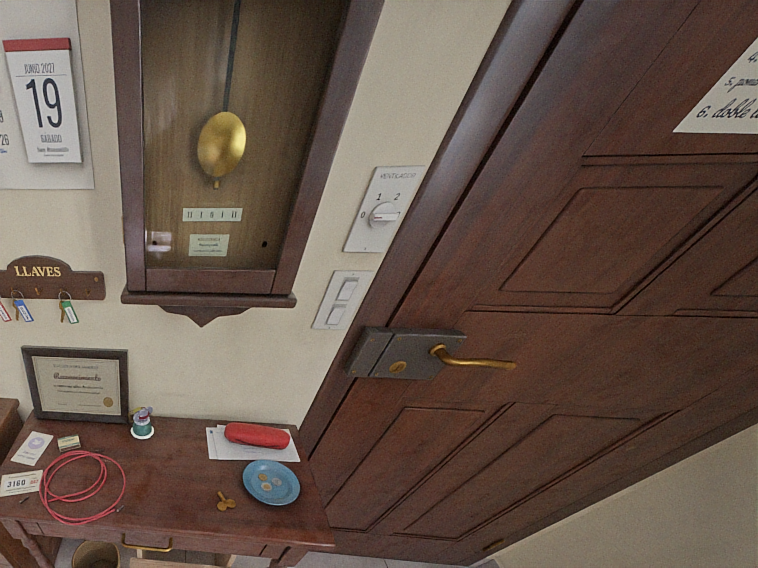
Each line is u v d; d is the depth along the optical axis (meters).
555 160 0.430
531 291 0.551
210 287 0.511
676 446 0.752
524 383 0.678
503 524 1.066
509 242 0.502
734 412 0.671
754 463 0.710
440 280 0.552
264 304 0.512
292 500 0.643
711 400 0.657
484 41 0.373
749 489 0.714
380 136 0.440
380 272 0.557
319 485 1.023
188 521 0.633
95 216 0.550
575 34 0.356
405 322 0.612
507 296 0.565
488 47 0.376
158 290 0.524
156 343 0.720
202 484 0.695
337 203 0.499
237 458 0.742
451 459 0.870
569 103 0.393
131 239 0.473
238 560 1.367
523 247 0.511
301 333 0.663
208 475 0.712
